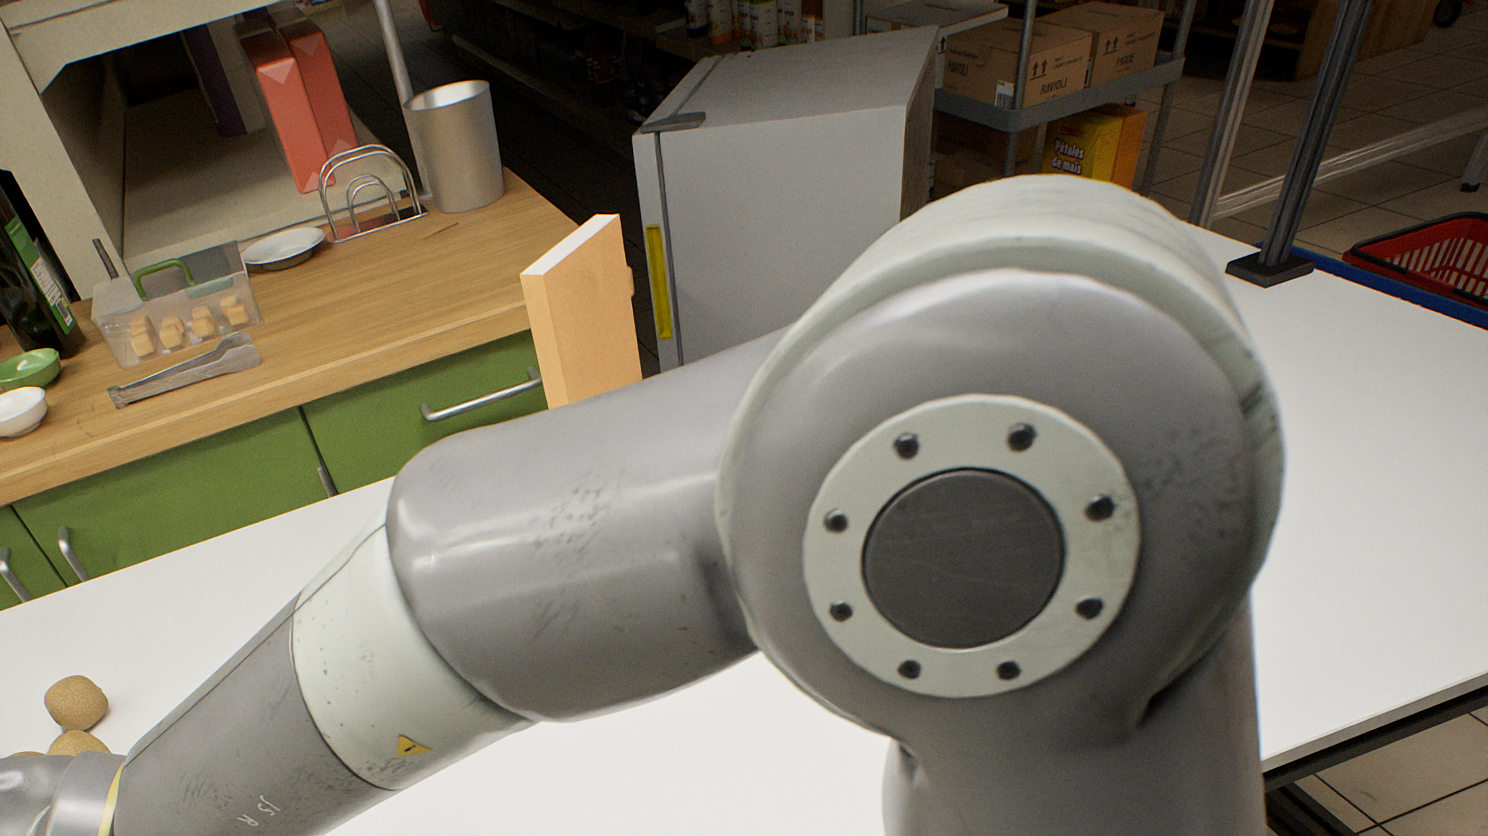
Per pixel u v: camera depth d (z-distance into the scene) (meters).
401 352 1.085
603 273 0.901
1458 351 0.876
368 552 0.259
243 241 1.465
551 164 4.530
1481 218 2.128
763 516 0.189
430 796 0.734
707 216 1.662
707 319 1.801
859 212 1.584
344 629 0.269
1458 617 0.669
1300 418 0.852
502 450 0.235
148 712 0.869
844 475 0.174
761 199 1.615
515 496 0.227
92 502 1.107
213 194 1.592
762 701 0.737
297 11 1.667
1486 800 1.467
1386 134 3.107
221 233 1.445
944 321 0.157
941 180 2.544
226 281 1.302
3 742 0.880
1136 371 0.151
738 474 0.190
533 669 0.243
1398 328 0.918
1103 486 0.159
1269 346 0.938
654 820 0.678
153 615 0.977
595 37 4.331
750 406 0.185
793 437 0.177
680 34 3.538
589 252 0.873
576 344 0.898
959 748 0.204
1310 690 0.650
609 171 4.298
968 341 0.157
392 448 1.179
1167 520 0.161
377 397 1.131
